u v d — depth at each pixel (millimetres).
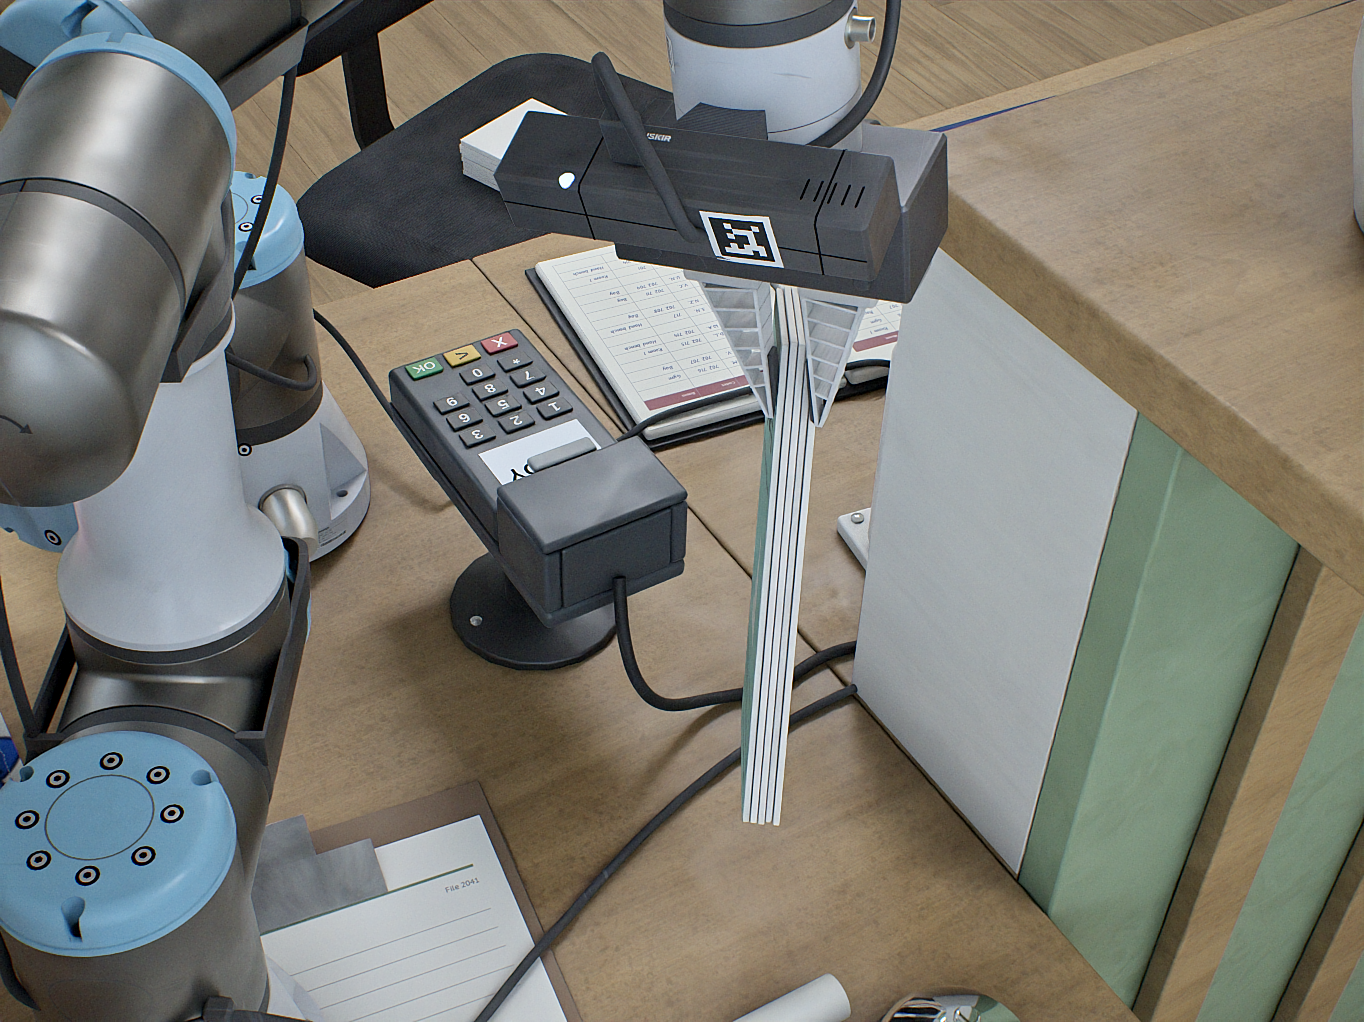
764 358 680
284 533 985
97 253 531
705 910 874
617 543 878
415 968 842
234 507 698
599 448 934
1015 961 857
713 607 1025
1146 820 872
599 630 1001
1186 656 784
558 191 558
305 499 1021
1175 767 851
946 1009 783
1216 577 753
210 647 708
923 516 853
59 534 867
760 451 1127
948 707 895
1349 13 852
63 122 570
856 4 573
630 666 904
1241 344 658
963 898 883
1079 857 856
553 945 858
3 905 627
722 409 1137
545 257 1277
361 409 1148
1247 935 1058
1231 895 953
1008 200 726
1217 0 3186
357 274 1802
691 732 957
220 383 659
